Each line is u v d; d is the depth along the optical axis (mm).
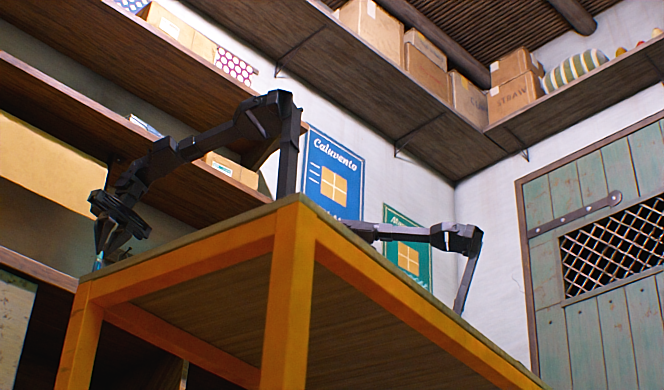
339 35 2589
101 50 2028
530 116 2883
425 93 2811
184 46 2032
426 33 3094
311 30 2576
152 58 2048
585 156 2799
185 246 1127
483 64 3329
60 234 1841
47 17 1928
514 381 1444
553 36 3159
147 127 1912
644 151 2604
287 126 1494
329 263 1078
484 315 2840
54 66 2012
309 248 1002
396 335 1363
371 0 3059
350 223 1975
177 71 2088
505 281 2834
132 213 1571
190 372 1683
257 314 1318
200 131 2305
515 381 1448
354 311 1289
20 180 1598
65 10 1906
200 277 1215
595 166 2744
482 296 2887
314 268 1171
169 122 2241
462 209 3168
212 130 1577
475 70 3263
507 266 2858
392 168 2981
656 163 2546
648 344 2289
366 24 2695
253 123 1557
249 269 1184
